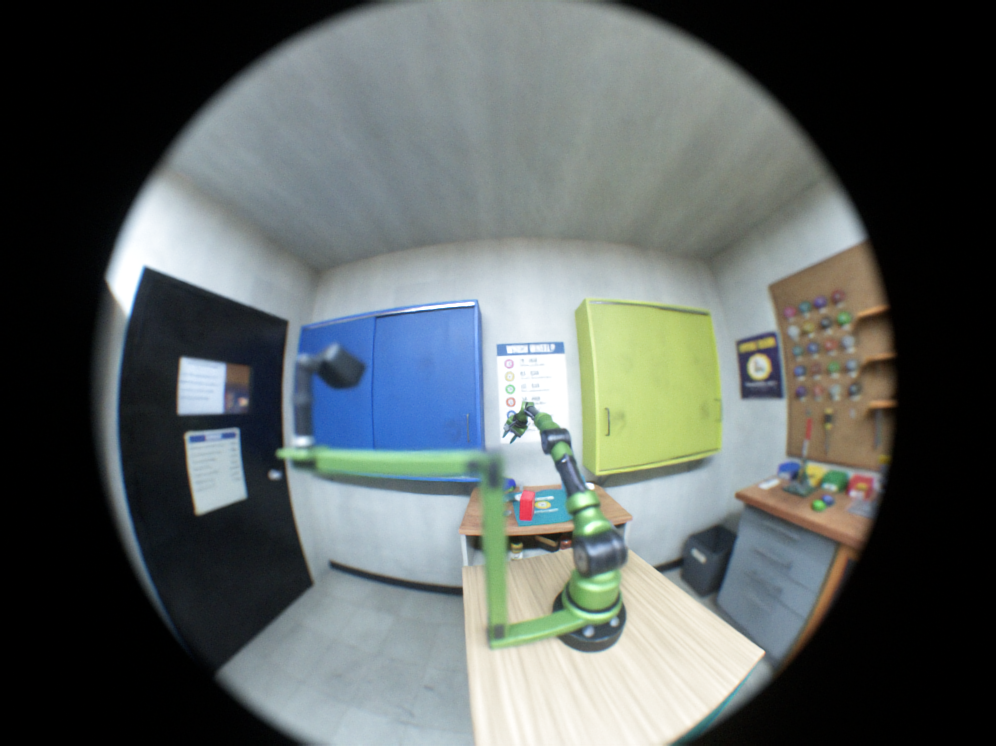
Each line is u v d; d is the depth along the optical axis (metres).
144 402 0.302
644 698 0.123
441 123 0.531
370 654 0.633
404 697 0.440
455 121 0.529
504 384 1.273
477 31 0.204
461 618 0.987
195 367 0.549
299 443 0.237
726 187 0.581
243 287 0.774
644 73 0.257
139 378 0.283
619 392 1.051
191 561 0.346
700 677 0.116
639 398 1.043
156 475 0.314
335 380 0.291
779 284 0.685
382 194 0.856
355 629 0.770
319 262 1.294
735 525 0.996
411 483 1.267
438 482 1.259
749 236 0.808
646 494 1.179
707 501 1.135
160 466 0.339
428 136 0.582
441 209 1.038
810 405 0.565
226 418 0.708
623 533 0.760
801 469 0.528
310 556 1.096
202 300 0.542
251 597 0.554
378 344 1.156
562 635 0.280
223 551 0.519
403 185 0.827
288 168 0.523
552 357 1.268
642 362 1.053
